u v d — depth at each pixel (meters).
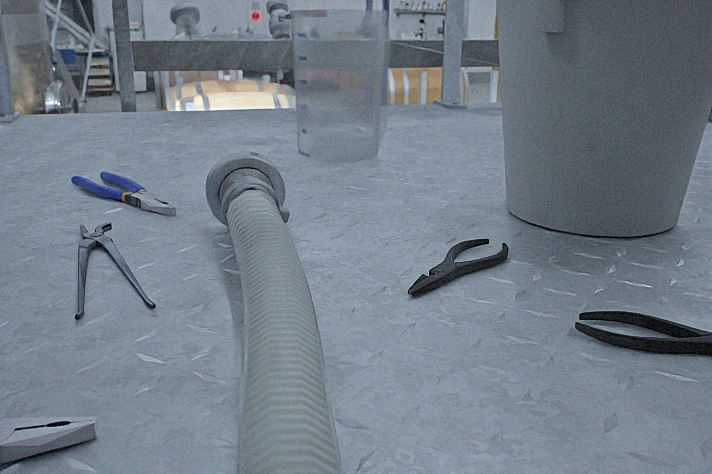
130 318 0.556
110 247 0.686
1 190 0.901
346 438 0.410
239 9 13.461
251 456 0.323
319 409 0.358
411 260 0.685
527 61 0.734
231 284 0.623
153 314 0.561
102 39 12.990
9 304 0.577
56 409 0.434
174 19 1.634
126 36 1.499
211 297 0.596
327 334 0.534
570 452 0.401
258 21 13.605
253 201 0.655
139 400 0.445
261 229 0.591
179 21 1.619
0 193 0.887
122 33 1.495
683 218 0.828
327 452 0.325
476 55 1.796
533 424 0.426
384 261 0.681
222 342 0.520
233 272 0.648
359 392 0.458
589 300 0.601
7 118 1.354
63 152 1.114
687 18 0.666
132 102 1.541
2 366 0.483
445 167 1.054
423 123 1.408
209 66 1.657
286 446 0.318
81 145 1.165
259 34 13.694
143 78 12.599
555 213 0.766
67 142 1.186
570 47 0.694
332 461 0.321
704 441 0.412
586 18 0.676
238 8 13.451
